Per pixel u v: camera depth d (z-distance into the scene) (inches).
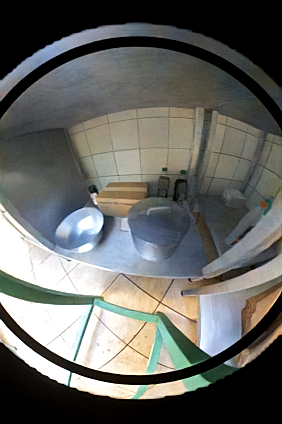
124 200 21.23
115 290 18.50
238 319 5.13
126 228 22.75
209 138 16.23
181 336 3.92
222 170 22.51
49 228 18.00
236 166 20.31
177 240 10.77
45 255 25.05
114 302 16.41
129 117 17.92
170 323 7.32
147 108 16.01
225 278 16.51
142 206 15.76
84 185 30.64
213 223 18.97
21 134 8.25
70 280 19.85
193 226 21.19
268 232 3.90
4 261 19.61
